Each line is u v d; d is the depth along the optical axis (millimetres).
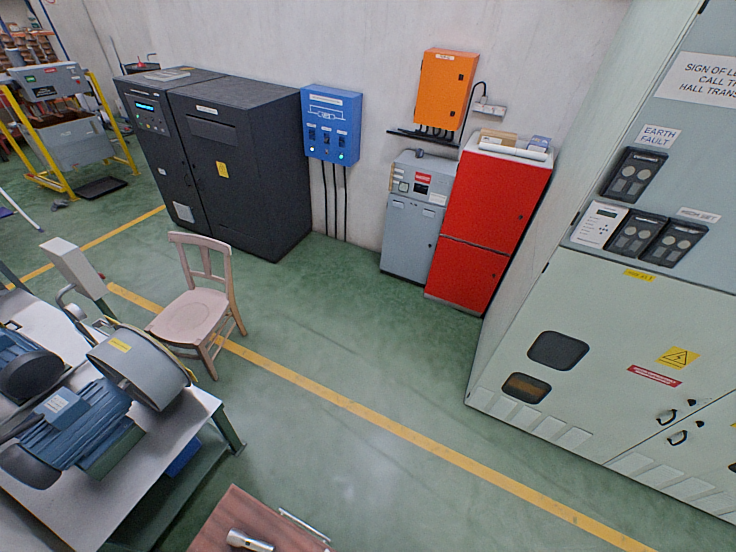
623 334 1426
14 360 1407
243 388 2296
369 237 3479
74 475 1349
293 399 2260
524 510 1861
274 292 3009
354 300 2999
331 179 3229
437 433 2150
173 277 3070
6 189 4018
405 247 2925
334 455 2010
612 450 1915
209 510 1767
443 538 1742
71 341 1818
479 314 2916
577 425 1914
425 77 2143
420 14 2114
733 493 1711
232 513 1169
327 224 3589
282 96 2573
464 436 2147
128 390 1576
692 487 1807
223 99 2410
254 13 2569
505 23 1962
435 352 2628
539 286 1460
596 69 1912
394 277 3264
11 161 4562
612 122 1187
